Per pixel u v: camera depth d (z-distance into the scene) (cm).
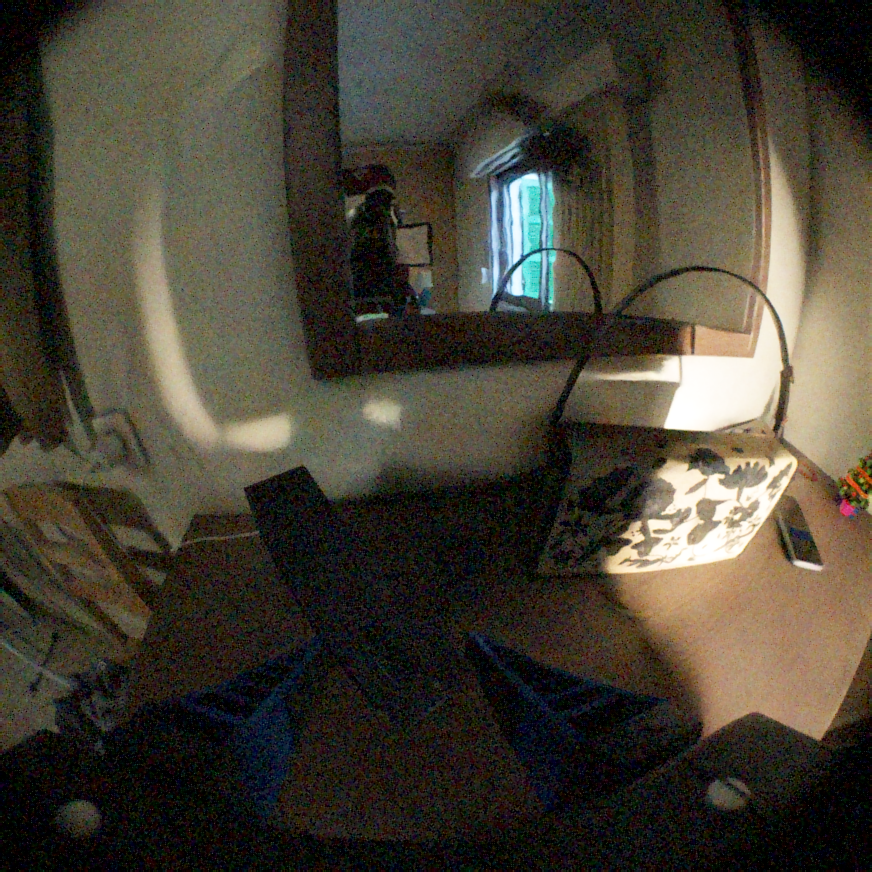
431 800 9.2
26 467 25.5
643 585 21.5
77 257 15.8
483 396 32.0
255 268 22.5
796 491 23.1
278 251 22.1
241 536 30.3
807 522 17.9
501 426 34.2
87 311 19.3
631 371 32.9
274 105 14.6
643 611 19.3
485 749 12.4
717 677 10.8
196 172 16.3
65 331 19.2
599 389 33.6
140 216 16.7
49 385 17.9
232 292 23.1
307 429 31.2
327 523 14.3
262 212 20.0
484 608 23.0
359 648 9.8
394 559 28.3
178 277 21.1
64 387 22.3
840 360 21.5
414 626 10.9
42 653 37.9
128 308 20.9
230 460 31.7
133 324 21.9
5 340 10.3
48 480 28.0
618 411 35.7
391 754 12.5
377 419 31.7
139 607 29.6
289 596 24.4
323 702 15.9
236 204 19.1
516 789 9.2
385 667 9.3
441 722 14.7
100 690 21.7
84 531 22.7
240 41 9.0
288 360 27.3
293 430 31.0
